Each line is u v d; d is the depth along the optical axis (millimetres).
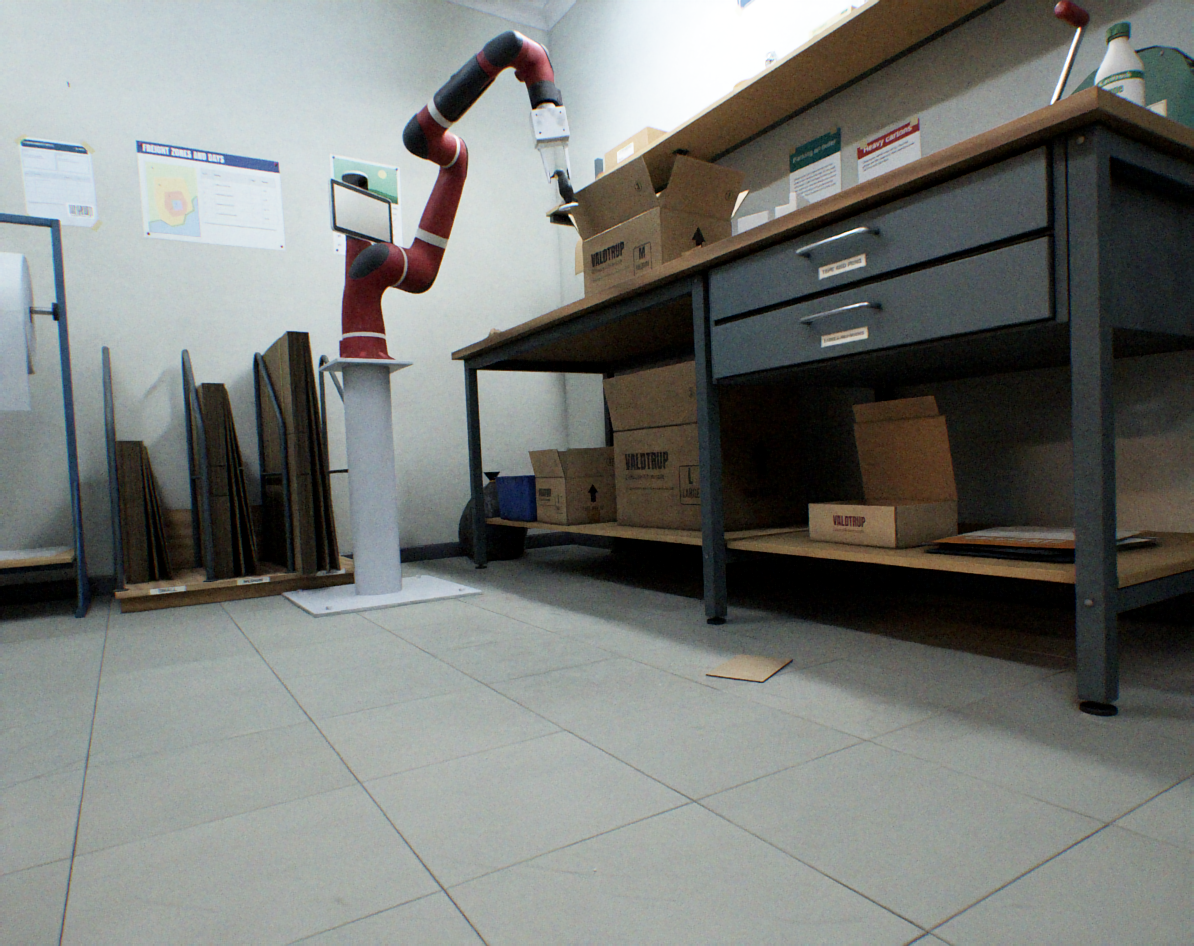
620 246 2222
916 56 2082
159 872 776
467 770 1004
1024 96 1845
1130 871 699
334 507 3242
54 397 2718
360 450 2408
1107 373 1083
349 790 957
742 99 2280
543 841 805
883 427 1731
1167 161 1178
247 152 3045
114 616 2323
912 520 1544
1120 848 739
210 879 758
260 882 748
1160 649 1435
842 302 1429
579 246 3094
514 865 758
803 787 907
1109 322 1084
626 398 2325
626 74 3231
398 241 3373
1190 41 1558
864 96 2231
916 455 1669
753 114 2382
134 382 2848
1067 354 1505
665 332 2624
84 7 2752
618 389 2346
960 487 2049
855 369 1602
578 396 3734
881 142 2189
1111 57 1219
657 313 2283
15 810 942
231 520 2694
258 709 1313
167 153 2893
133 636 2001
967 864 723
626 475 2382
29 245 2675
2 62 2629
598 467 2570
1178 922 622
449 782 968
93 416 2781
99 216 2784
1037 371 1859
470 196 3556
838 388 2377
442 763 1032
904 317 1319
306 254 3170
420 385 3438
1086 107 1027
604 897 695
